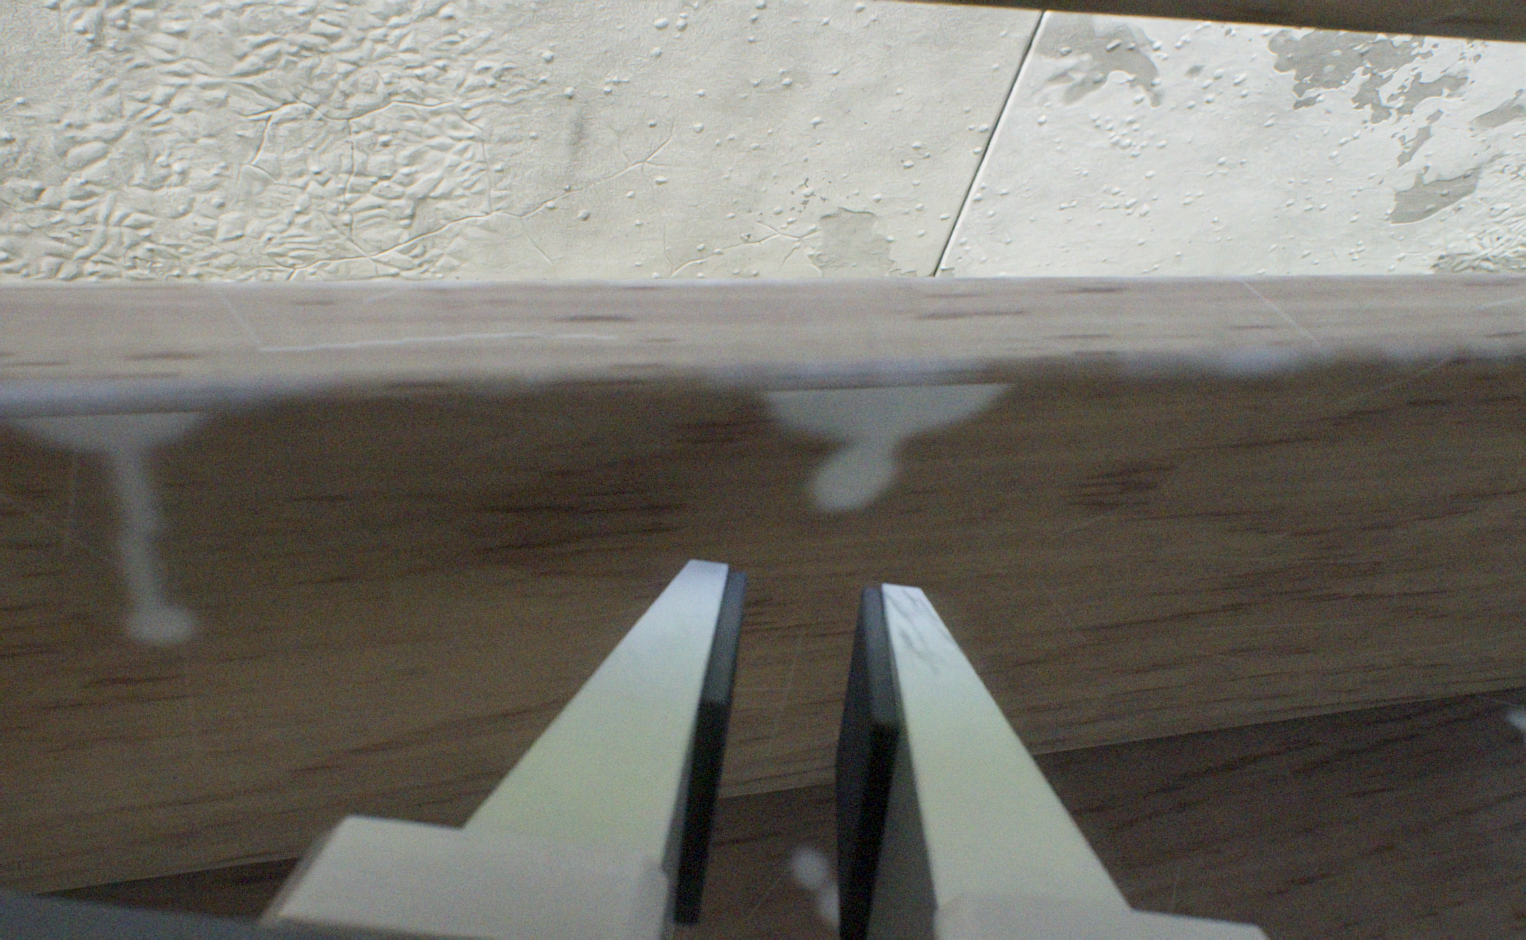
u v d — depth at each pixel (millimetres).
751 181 1094
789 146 1075
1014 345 142
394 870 62
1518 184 1349
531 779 81
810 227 1152
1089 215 1228
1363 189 1295
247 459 122
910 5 996
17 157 914
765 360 133
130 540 126
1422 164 1287
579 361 127
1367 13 112
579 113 999
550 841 67
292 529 131
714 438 136
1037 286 149
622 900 63
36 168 924
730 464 140
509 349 126
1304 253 1352
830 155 1093
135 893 185
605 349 128
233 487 124
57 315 116
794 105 1043
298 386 118
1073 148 1155
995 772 91
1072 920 66
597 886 63
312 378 119
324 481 127
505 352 125
